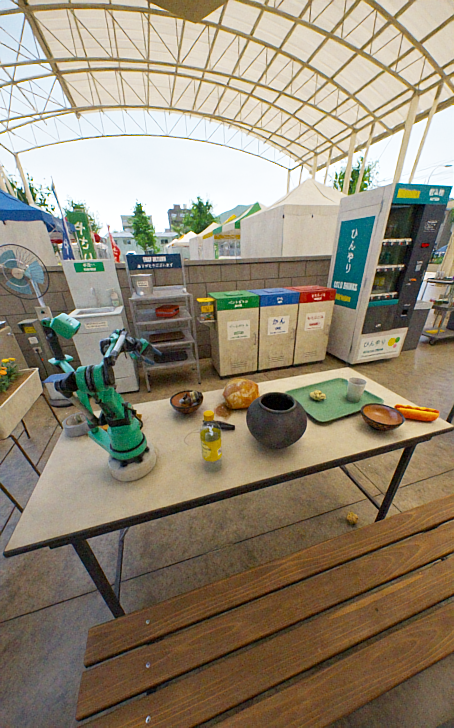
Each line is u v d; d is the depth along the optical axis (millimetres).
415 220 2466
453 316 3800
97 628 673
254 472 778
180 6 1000
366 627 659
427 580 748
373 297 2693
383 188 2265
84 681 589
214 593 735
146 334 2799
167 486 740
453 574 760
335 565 798
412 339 3451
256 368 2932
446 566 779
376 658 609
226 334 2628
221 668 602
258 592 734
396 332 2983
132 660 618
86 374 525
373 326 3065
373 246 2460
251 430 824
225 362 2774
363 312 2710
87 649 637
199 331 3290
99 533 672
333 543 850
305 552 827
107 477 777
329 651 622
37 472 1612
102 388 542
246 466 801
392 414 956
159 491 725
